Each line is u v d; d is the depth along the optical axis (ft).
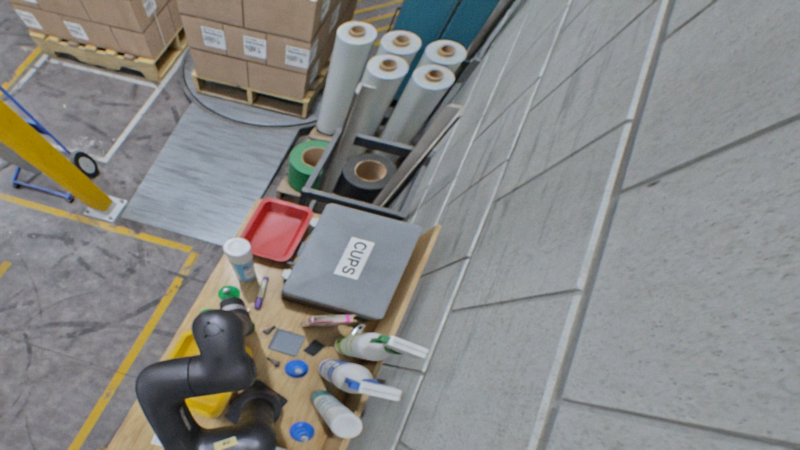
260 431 1.121
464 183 2.234
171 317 4.907
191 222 5.265
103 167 5.568
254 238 2.206
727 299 0.576
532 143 1.571
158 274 5.080
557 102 1.538
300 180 4.592
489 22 4.713
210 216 5.269
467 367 1.183
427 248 1.883
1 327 4.875
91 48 5.704
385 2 6.513
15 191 5.455
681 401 0.567
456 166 2.616
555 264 1.020
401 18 4.176
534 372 0.891
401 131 4.169
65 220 5.318
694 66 0.893
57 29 5.580
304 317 2.081
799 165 0.574
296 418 1.928
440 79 3.462
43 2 5.109
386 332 1.816
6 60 6.162
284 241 2.200
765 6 0.783
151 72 5.834
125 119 5.817
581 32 1.669
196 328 0.877
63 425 4.526
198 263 5.124
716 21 0.898
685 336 0.608
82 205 5.386
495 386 1.004
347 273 1.828
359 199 4.628
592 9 1.681
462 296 1.476
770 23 0.751
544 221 1.180
